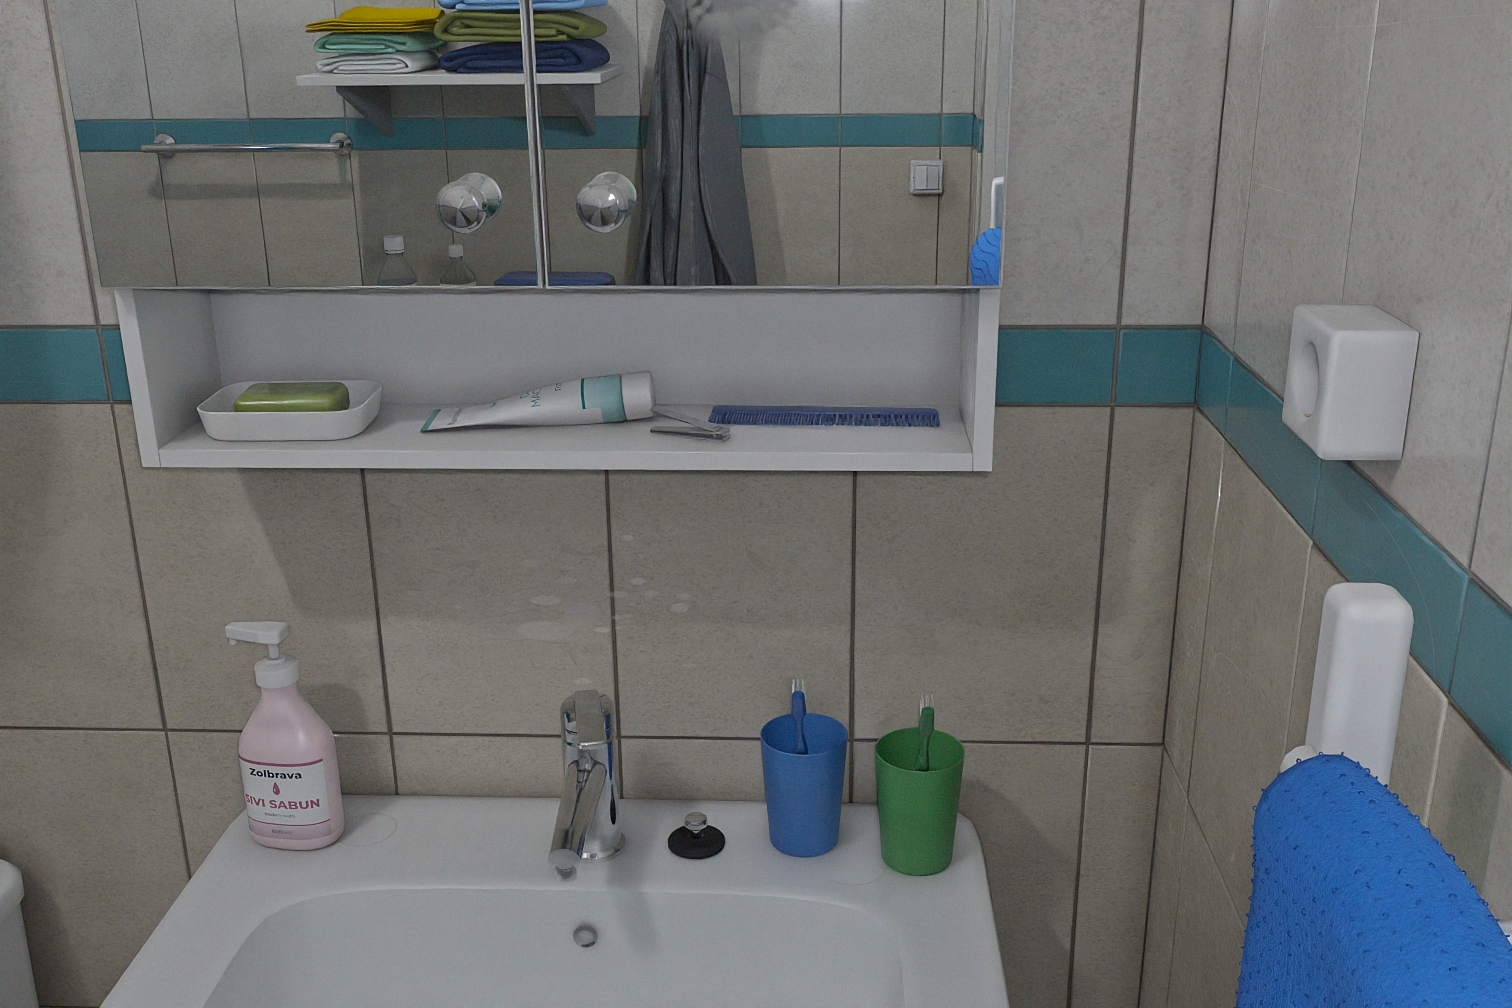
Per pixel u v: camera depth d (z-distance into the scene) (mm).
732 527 1194
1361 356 712
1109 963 1317
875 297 1118
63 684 1275
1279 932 557
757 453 1034
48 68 1097
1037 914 1304
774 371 1141
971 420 1039
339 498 1203
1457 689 663
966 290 1082
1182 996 1170
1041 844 1280
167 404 1072
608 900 1160
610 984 1178
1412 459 716
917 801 1135
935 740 1189
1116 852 1278
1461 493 661
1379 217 760
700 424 1063
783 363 1139
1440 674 682
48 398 1186
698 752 1265
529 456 1044
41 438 1199
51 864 1339
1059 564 1190
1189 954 1149
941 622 1212
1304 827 537
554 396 1092
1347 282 807
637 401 1091
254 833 1214
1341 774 550
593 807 1120
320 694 1265
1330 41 837
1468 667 652
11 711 1287
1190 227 1094
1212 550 1089
